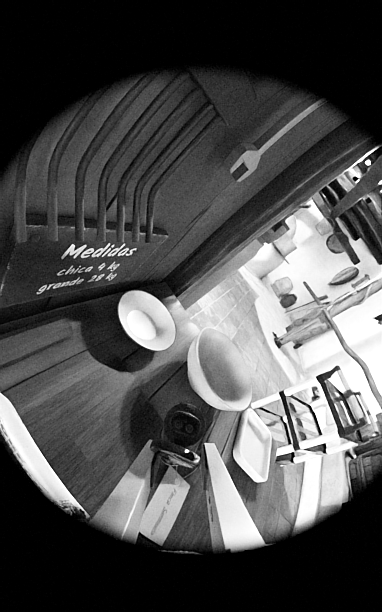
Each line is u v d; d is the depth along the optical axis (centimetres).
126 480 8.8
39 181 12.6
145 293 39.7
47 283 21.2
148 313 40.2
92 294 35.2
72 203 16.3
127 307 36.1
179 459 10.5
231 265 140.5
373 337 360.7
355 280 516.7
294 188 39.1
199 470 30.2
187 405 13.9
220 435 37.8
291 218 550.0
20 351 19.4
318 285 601.9
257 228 44.8
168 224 30.6
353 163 40.7
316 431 174.0
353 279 524.5
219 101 11.7
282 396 159.0
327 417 272.9
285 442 187.1
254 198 42.4
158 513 22.1
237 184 32.6
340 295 524.0
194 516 25.1
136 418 27.8
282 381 308.0
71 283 24.7
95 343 29.4
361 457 198.0
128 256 28.3
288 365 369.3
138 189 15.9
